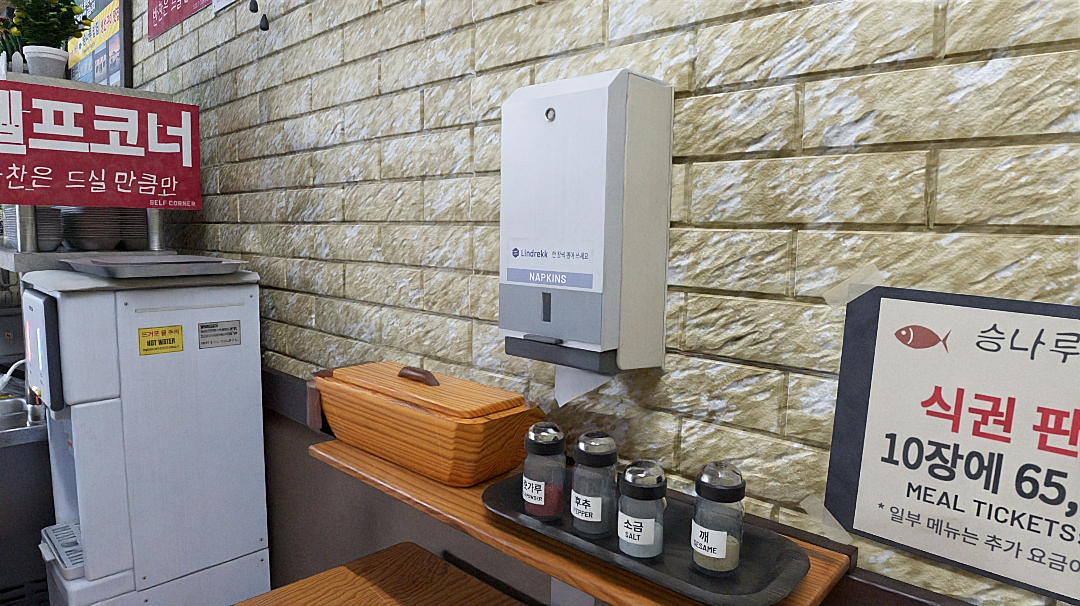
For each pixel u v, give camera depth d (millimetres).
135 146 1319
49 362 1025
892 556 544
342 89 1084
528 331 661
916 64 514
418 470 711
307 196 1188
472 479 672
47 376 1028
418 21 936
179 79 1607
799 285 587
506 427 679
